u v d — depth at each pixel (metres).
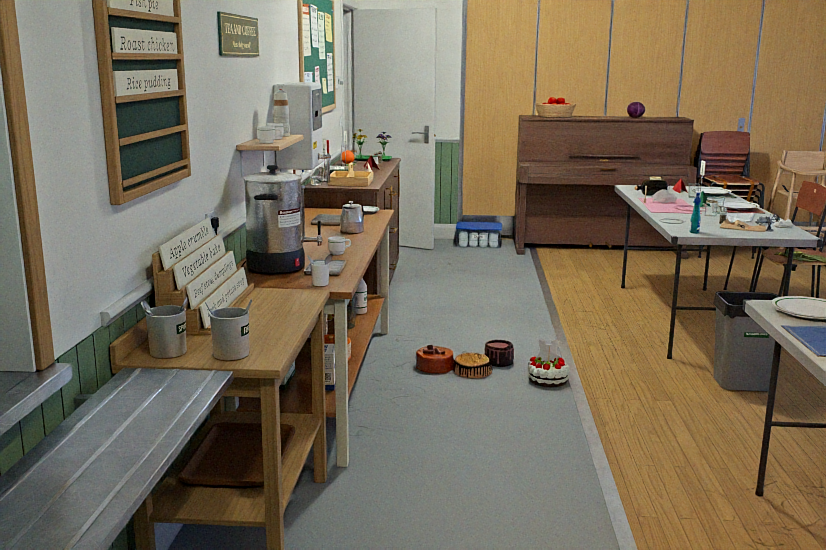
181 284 2.627
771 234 4.405
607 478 3.330
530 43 7.302
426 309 5.554
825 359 2.567
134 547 2.583
